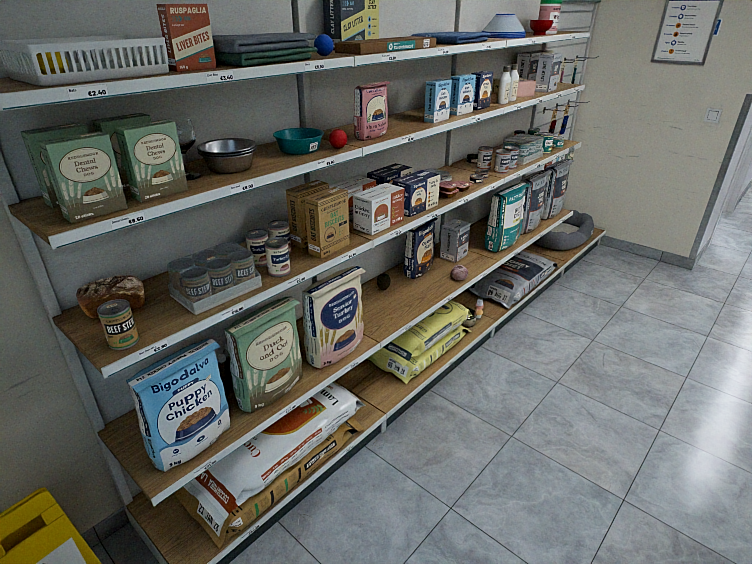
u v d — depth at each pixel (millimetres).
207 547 1667
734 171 3706
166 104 1454
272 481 1734
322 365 1887
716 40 3091
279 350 1662
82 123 1306
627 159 3696
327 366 1910
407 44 1774
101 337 1309
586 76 3675
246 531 1717
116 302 1265
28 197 1270
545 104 3365
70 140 1067
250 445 1746
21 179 1246
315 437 1838
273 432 1799
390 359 2432
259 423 1652
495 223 2684
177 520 1755
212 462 1531
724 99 3173
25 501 1322
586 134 3829
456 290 2411
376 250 2471
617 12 3393
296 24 1693
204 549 1661
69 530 1410
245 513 1676
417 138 1913
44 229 1093
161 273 1620
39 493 1343
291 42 1418
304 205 1717
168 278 1590
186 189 1314
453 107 2177
